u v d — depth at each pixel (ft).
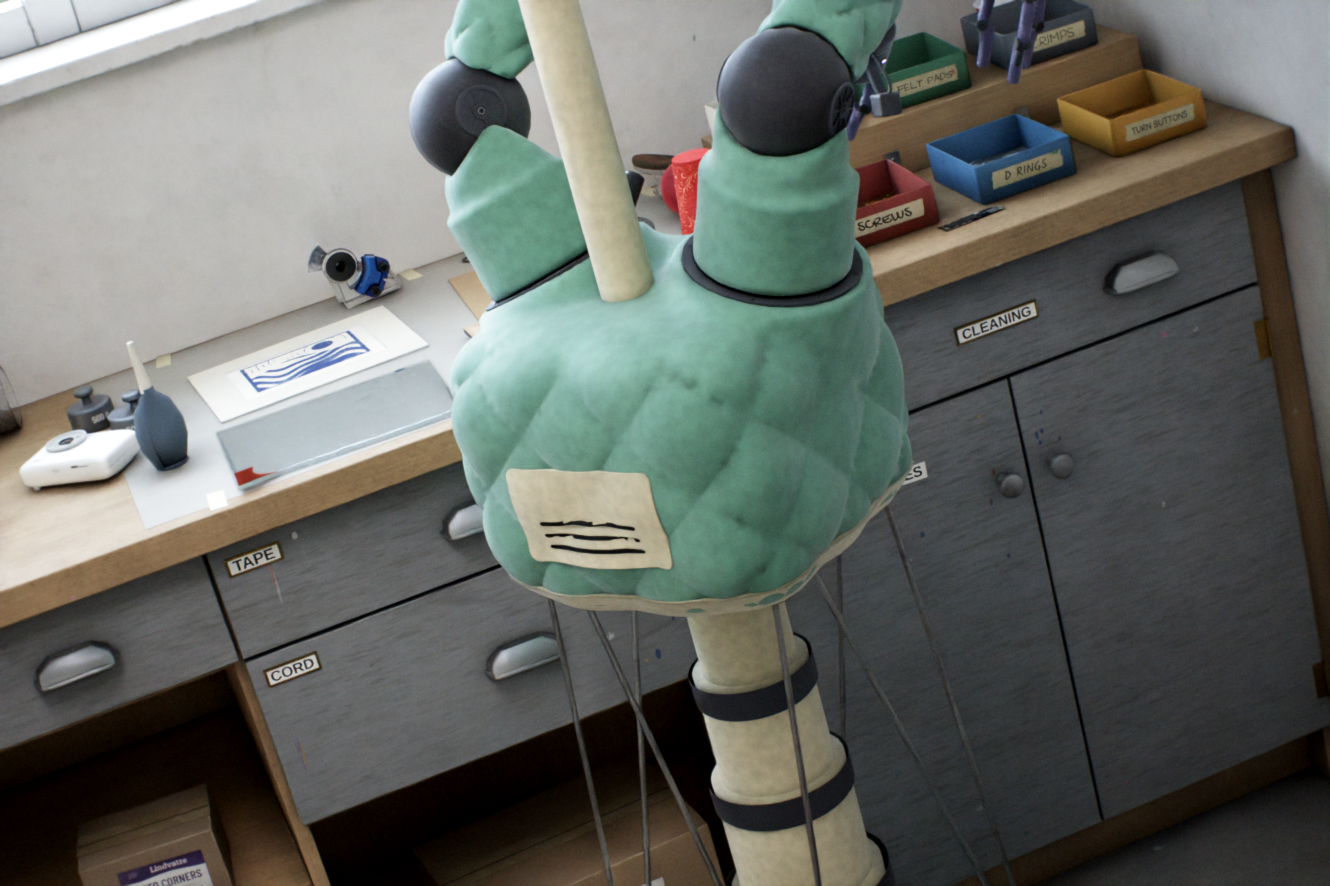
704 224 7.377
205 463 9.194
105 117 10.202
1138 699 10.256
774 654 8.082
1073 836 10.620
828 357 7.428
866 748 9.927
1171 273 9.602
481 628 9.269
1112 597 10.069
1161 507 10.014
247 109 10.369
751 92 7.091
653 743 7.906
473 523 9.047
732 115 7.166
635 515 7.384
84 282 10.376
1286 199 9.815
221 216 10.469
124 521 8.864
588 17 10.693
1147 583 10.101
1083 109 9.877
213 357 10.347
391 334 9.986
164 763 10.723
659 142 10.956
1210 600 10.220
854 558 9.657
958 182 9.772
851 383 7.552
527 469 7.568
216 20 10.131
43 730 8.872
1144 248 9.642
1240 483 10.096
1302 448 10.272
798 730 8.152
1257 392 9.992
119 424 9.605
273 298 10.640
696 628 8.087
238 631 8.985
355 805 9.328
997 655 9.984
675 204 10.373
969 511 9.750
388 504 9.015
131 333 10.499
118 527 8.824
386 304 10.399
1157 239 9.648
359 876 11.500
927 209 9.521
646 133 10.926
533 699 9.420
